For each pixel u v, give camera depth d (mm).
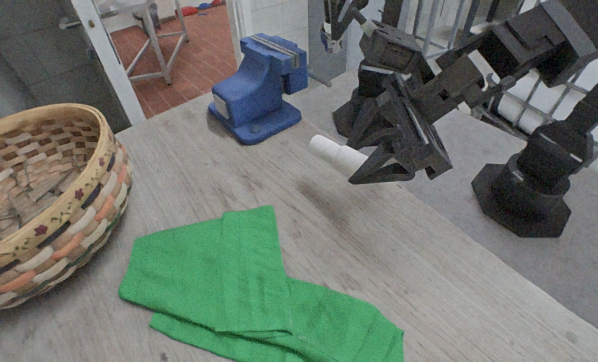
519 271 455
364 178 333
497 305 287
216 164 468
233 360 268
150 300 298
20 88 1189
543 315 275
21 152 425
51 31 1250
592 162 1370
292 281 314
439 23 3437
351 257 343
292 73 517
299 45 2303
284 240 364
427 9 3105
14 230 361
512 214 529
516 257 474
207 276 325
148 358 269
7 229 363
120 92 870
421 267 327
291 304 301
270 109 532
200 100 613
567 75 236
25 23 1175
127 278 325
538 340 259
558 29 224
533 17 229
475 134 722
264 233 362
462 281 311
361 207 394
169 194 427
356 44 2067
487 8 3044
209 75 2686
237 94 479
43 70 1314
